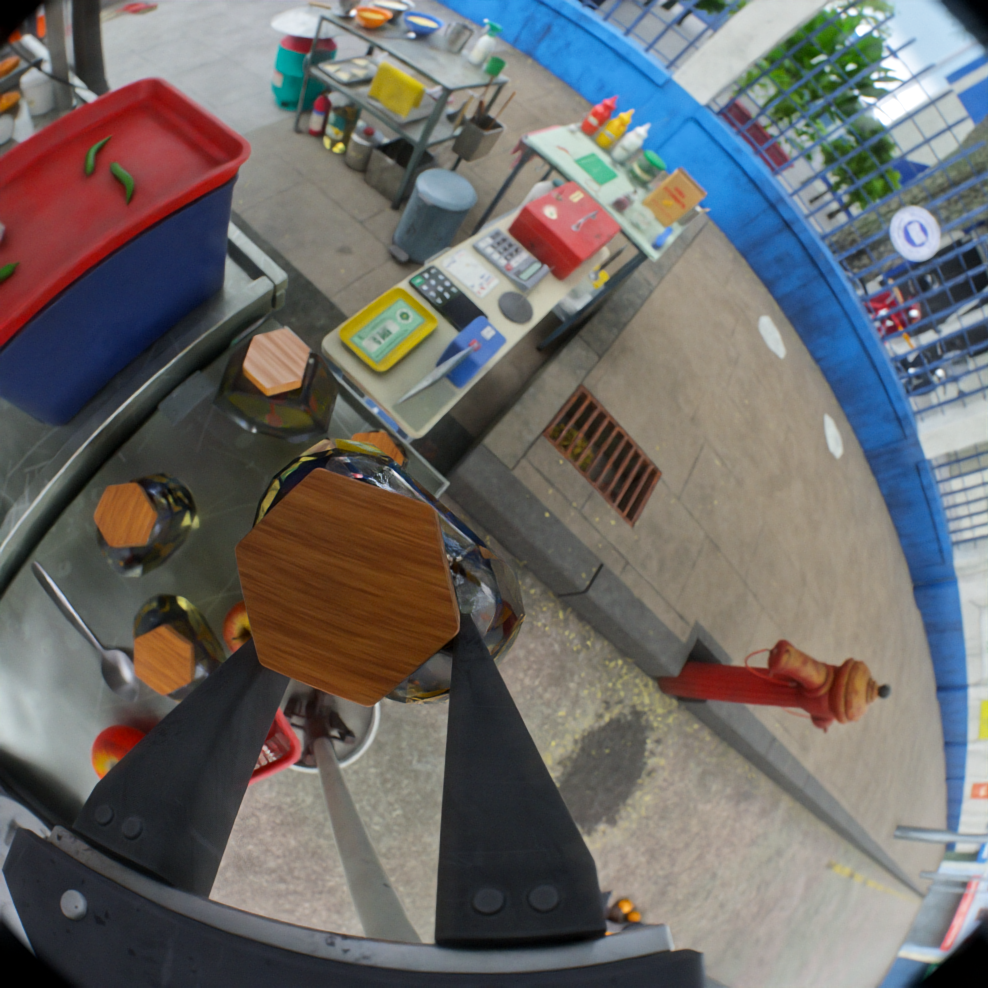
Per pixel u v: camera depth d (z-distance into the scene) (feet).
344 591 0.293
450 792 0.203
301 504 0.299
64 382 0.848
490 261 2.794
